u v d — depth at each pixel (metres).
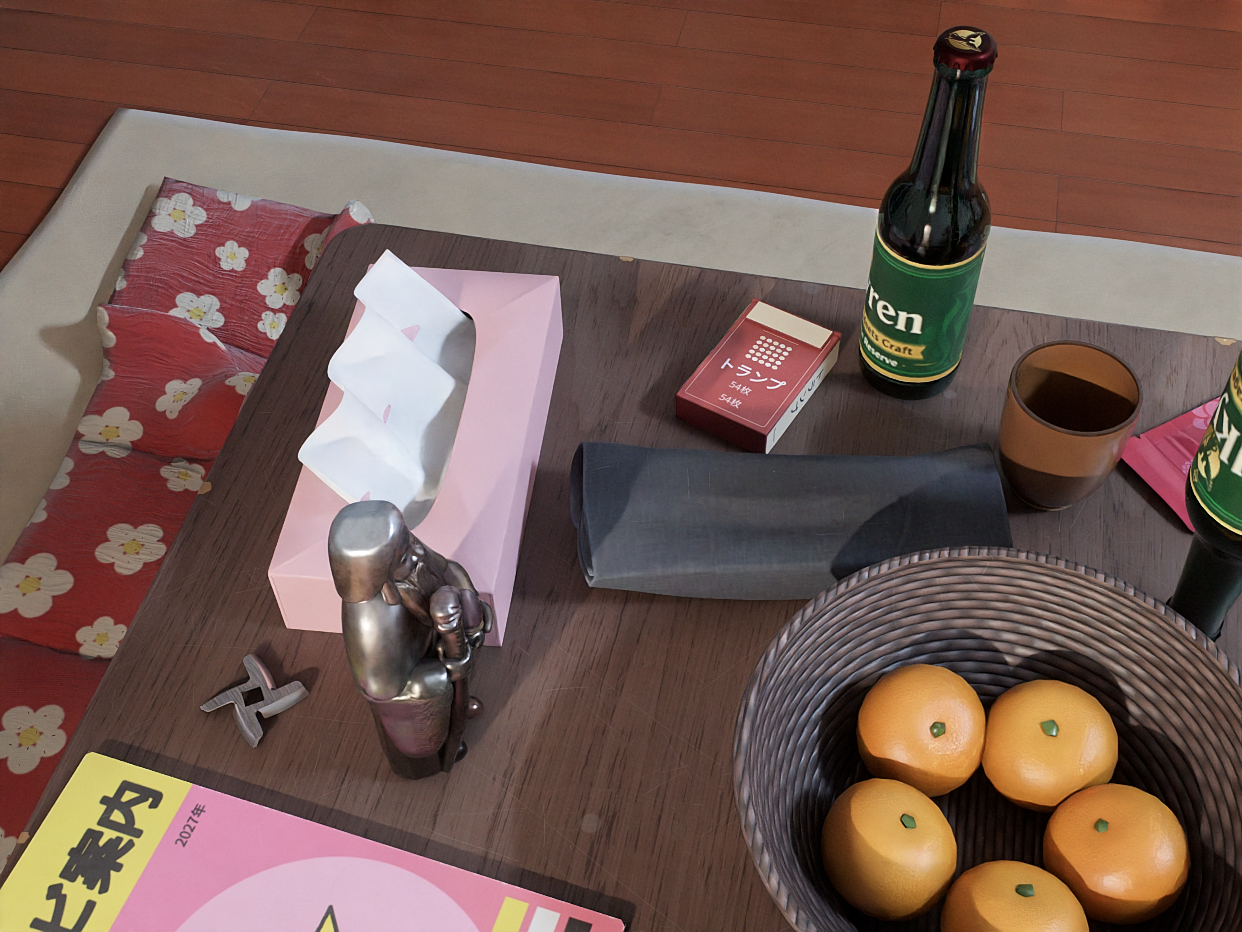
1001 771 0.671
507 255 0.954
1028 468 0.775
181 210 1.538
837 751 0.701
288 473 0.840
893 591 0.700
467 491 0.764
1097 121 1.648
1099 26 1.764
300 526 0.752
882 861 0.625
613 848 0.689
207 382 1.342
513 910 0.666
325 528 0.751
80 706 1.162
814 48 1.748
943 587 0.705
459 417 0.824
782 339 0.871
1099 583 0.686
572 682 0.747
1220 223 1.535
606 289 0.931
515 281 0.865
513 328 0.840
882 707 0.675
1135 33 1.754
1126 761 0.693
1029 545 0.796
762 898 0.672
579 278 0.938
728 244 1.513
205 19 1.814
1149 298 1.450
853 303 0.918
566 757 0.720
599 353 0.895
